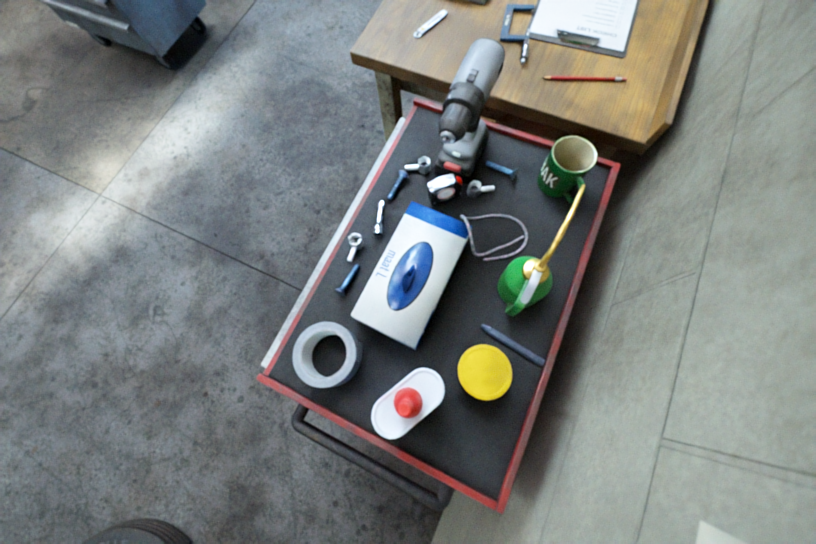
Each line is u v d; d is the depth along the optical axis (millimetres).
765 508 249
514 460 544
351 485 1330
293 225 1697
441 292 588
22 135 1991
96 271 1687
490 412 578
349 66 1996
